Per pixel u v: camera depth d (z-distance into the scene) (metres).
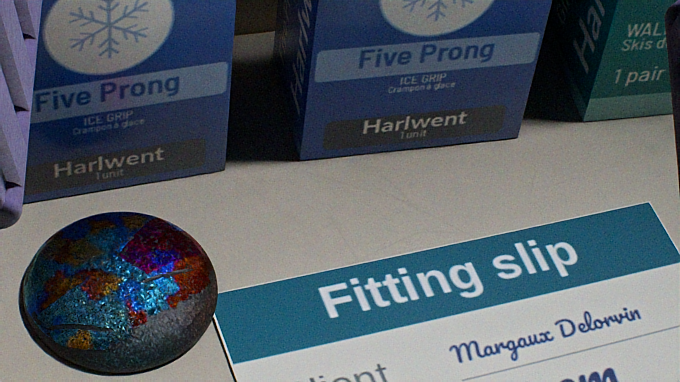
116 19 0.409
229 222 0.453
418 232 0.458
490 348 0.430
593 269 0.452
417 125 0.472
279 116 0.484
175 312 0.418
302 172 0.469
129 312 0.415
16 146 0.082
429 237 0.457
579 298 0.445
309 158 0.472
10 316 0.423
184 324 0.418
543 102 0.499
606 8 0.466
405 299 0.439
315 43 0.437
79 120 0.432
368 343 0.427
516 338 0.433
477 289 0.443
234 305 0.432
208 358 0.421
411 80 0.457
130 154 0.449
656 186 0.479
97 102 0.429
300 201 0.461
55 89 0.421
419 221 0.460
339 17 0.431
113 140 0.442
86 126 0.435
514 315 0.438
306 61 0.447
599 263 0.454
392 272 0.445
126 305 0.416
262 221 0.455
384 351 0.426
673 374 0.429
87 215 0.450
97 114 0.433
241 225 0.453
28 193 0.447
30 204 0.451
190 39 0.423
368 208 0.462
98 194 0.456
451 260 0.450
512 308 0.440
